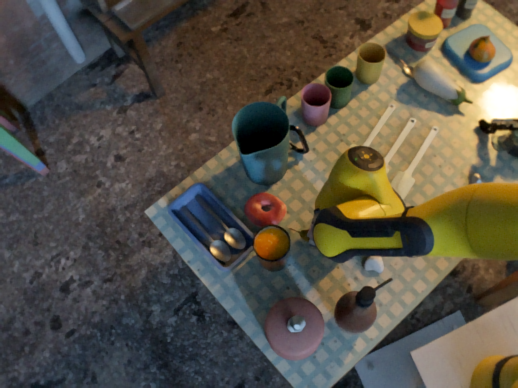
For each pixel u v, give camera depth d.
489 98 1.237
